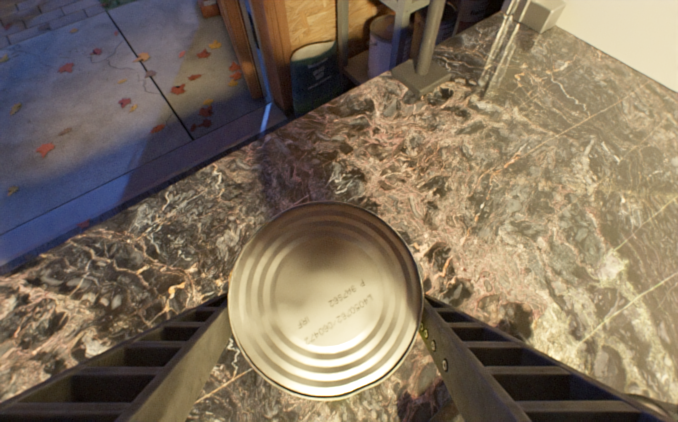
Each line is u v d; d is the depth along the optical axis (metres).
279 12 1.137
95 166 1.386
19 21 1.894
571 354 0.313
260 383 0.306
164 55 1.724
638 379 0.302
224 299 0.145
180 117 1.511
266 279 0.136
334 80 1.386
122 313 0.339
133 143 1.442
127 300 0.345
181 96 1.576
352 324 0.132
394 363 0.129
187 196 0.405
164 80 1.632
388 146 0.437
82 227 1.246
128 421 0.068
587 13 0.510
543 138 0.438
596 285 0.344
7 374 0.313
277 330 0.131
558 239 0.369
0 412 0.070
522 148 0.431
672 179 0.404
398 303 0.135
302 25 1.327
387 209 0.391
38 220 1.261
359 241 0.142
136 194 1.313
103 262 0.366
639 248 0.362
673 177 0.405
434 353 0.122
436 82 0.477
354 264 0.139
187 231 0.382
